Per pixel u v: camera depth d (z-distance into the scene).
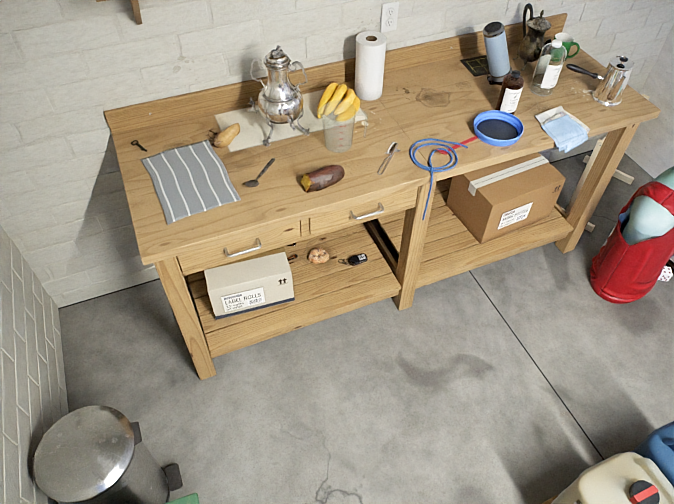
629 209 2.408
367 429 2.202
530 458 2.137
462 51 2.357
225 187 1.817
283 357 2.405
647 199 2.164
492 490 2.058
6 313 1.875
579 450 2.159
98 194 2.189
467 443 2.171
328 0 1.970
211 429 2.193
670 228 2.160
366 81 2.087
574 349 2.451
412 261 2.301
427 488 2.059
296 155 1.934
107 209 2.255
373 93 2.129
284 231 1.851
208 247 1.764
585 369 2.388
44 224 2.188
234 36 1.930
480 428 2.211
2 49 1.672
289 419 2.224
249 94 2.099
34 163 1.982
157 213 1.743
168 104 1.997
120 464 1.612
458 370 2.376
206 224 1.715
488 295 2.636
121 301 2.583
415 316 2.552
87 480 1.573
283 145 1.968
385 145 1.976
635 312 2.584
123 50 1.815
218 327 2.280
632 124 2.130
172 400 2.270
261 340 2.334
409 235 2.177
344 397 2.289
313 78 2.160
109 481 1.586
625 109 2.137
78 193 2.145
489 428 2.212
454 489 2.058
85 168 2.078
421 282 2.509
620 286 2.527
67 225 2.235
